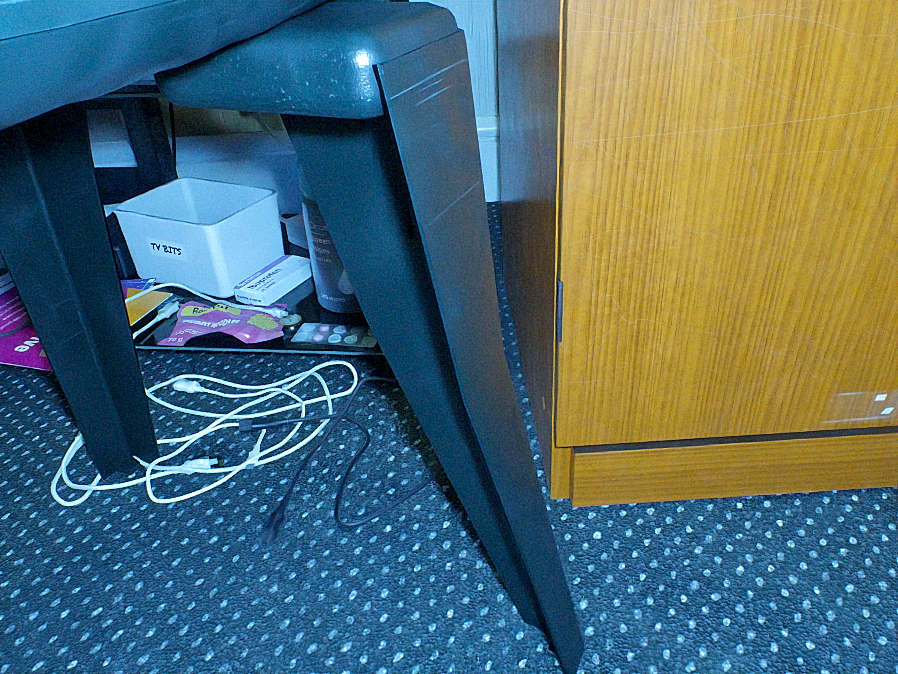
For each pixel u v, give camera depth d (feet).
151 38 0.601
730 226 1.582
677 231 1.584
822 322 1.714
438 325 1.307
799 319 1.708
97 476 2.239
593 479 1.963
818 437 1.915
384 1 1.023
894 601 1.712
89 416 2.133
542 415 2.117
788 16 1.367
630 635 1.677
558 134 1.528
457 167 1.013
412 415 2.427
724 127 1.471
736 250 1.612
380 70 0.820
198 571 1.913
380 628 1.732
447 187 0.993
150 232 2.843
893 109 1.462
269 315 2.678
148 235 2.858
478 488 1.515
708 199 1.549
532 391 2.345
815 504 1.985
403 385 1.435
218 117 3.801
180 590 1.863
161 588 1.872
